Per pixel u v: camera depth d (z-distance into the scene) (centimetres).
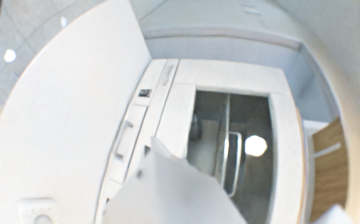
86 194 15.0
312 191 31.5
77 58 13.0
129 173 18.4
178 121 21.7
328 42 71.4
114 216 5.2
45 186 8.3
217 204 5.6
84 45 13.5
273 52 106.1
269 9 136.6
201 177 7.6
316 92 113.3
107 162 21.0
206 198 5.6
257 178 27.3
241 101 36.1
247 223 22.7
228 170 40.7
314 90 117.7
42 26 38.8
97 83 17.7
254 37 104.1
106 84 19.7
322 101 100.7
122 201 5.6
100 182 18.7
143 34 128.0
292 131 17.1
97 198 17.3
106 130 20.8
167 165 6.3
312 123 46.5
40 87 8.6
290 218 10.2
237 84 23.6
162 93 25.3
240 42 110.6
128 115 24.1
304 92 143.5
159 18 141.0
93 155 17.7
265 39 101.2
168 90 25.7
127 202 5.2
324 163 30.7
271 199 13.7
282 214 11.0
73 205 11.8
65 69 11.6
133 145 21.0
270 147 24.3
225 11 130.1
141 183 5.3
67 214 10.1
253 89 22.6
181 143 19.8
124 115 25.8
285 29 98.0
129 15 20.9
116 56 20.7
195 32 117.9
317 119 110.0
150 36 130.9
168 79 27.0
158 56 150.0
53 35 50.8
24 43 30.5
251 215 22.7
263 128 30.3
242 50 117.7
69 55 11.6
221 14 124.5
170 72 28.0
